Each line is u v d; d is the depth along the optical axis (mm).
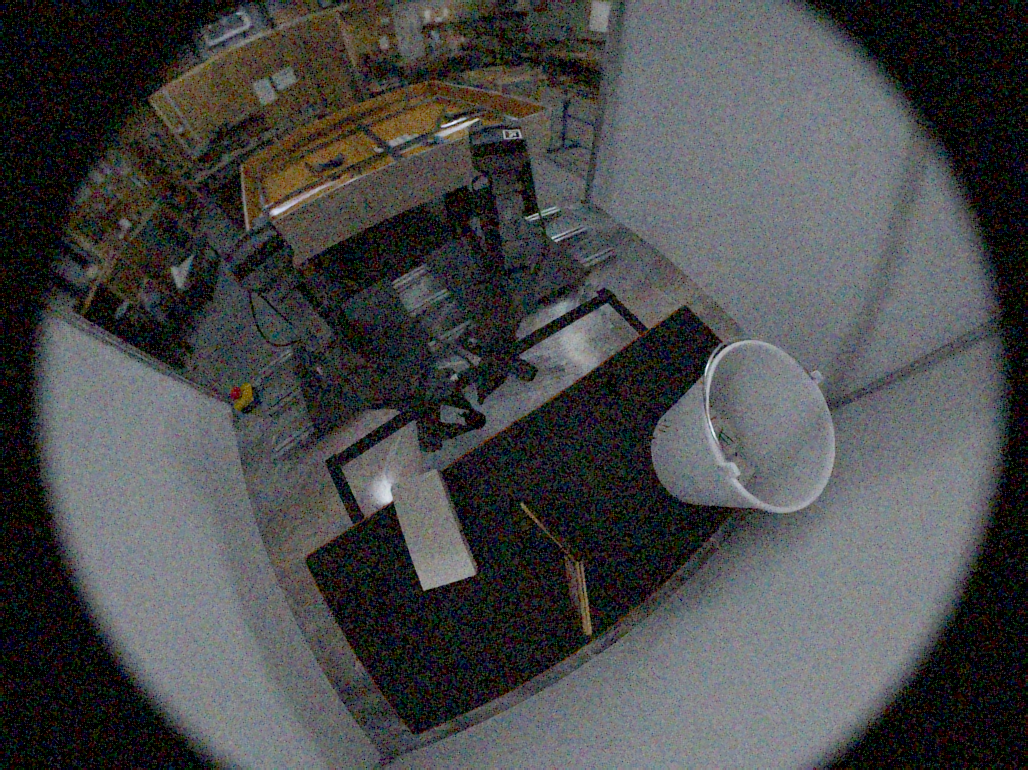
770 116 360
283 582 525
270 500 607
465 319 804
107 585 165
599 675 406
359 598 525
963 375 210
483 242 765
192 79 1222
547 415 692
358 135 1703
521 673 464
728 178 543
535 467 645
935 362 292
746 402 578
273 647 382
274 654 371
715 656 283
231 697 230
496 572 557
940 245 215
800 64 240
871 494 281
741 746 138
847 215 353
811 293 524
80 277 1169
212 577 363
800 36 202
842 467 396
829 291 478
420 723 406
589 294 832
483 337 431
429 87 1970
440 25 4196
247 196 1229
